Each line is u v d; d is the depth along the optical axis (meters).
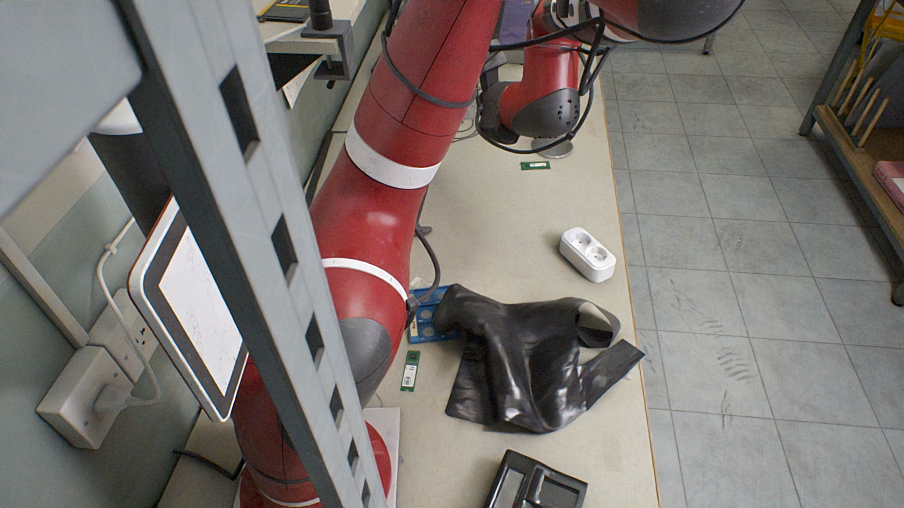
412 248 1.143
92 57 0.077
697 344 1.883
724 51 3.317
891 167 2.153
